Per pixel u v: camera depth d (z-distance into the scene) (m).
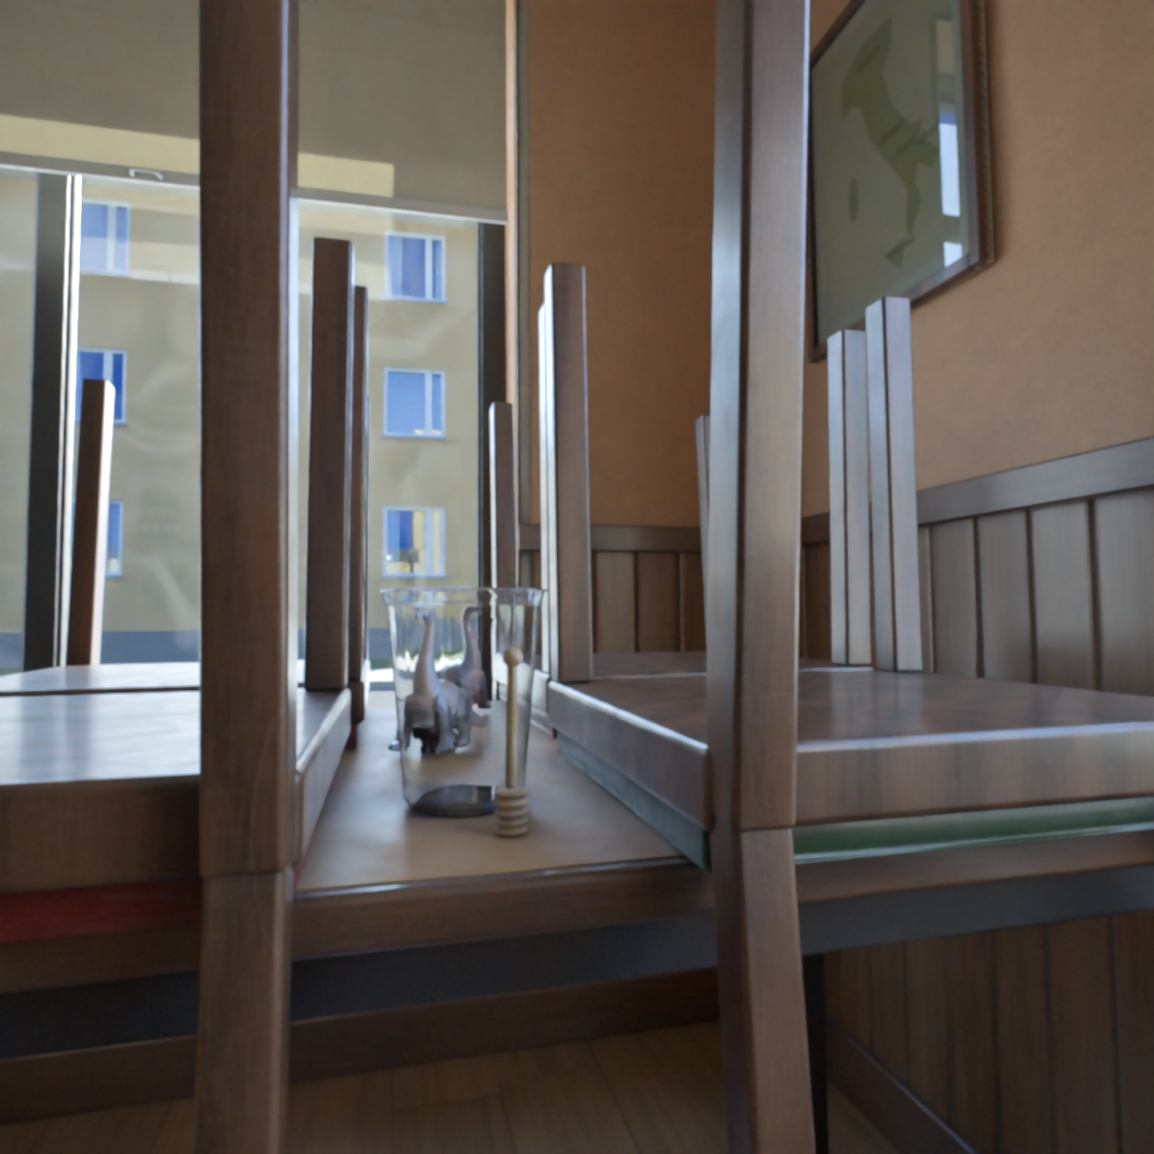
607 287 1.728
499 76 1.655
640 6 1.787
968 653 1.136
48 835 0.306
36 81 1.437
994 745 0.415
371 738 0.832
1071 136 0.973
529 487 1.663
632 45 1.776
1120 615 0.901
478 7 1.655
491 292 1.827
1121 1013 0.897
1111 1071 0.909
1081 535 0.952
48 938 0.340
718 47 0.373
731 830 0.357
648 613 1.705
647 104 1.777
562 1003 1.596
